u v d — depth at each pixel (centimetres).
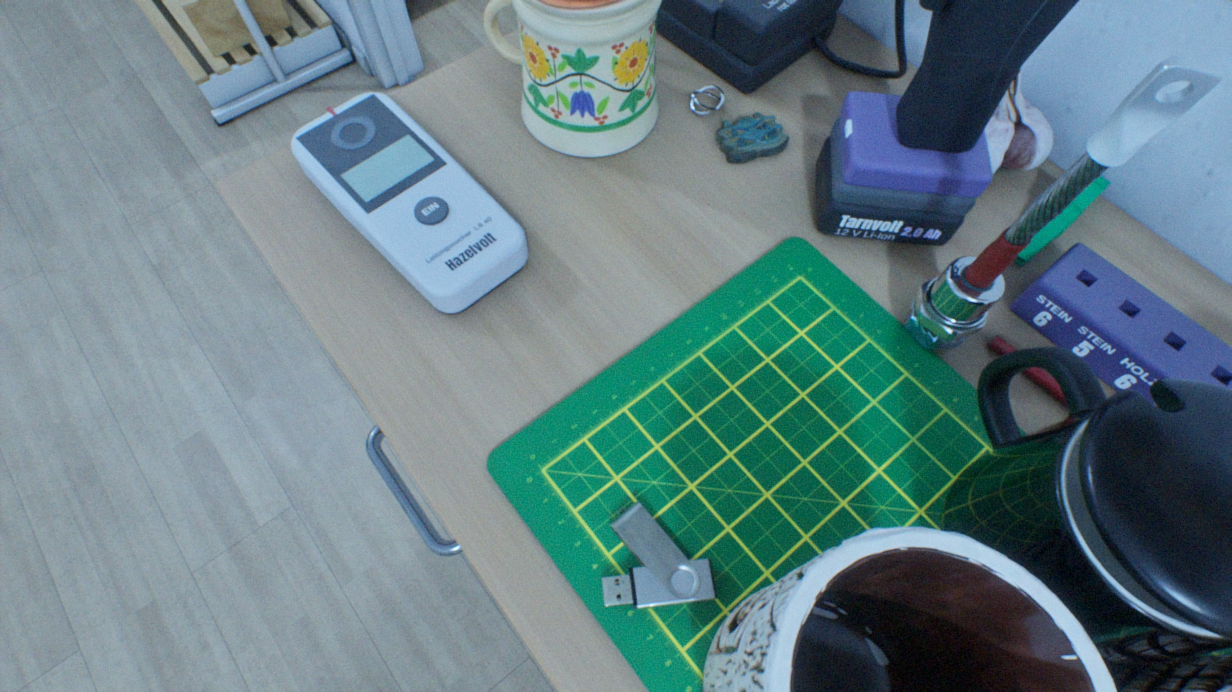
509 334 35.0
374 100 39.4
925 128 31.7
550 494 30.8
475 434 32.5
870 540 17.7
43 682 105.6
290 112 162.7
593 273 36.8
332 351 34.5
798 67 44.5
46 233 145.6
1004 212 39.0
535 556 29.9
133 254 143.2
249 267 141.9
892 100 34.8
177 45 157.1
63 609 110.6
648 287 36.4
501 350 34.6
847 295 35.9
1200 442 20.3
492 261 34.4
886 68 44.5
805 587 17.1
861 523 30.3
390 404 33.2
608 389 33.2
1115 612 21.0
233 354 132.4
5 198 150.0
